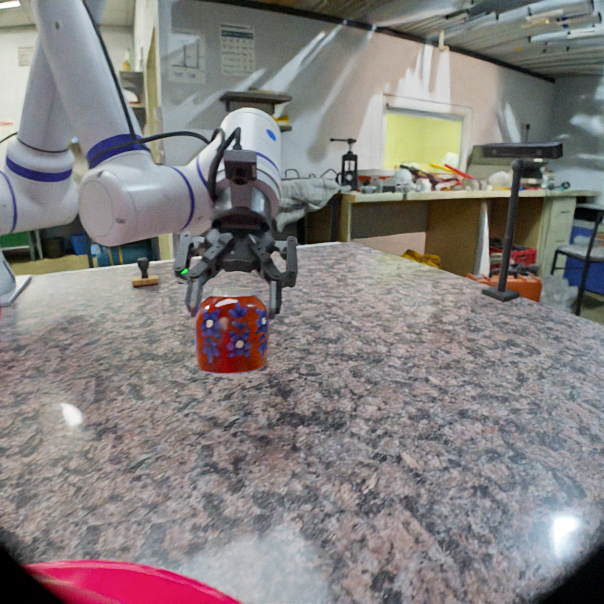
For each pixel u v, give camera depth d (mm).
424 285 848
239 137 399
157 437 363
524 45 2451
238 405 418
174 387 451
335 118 2379
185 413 402
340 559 241
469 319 655
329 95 2318
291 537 259
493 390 440
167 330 612
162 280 885
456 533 256
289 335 595
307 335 595
